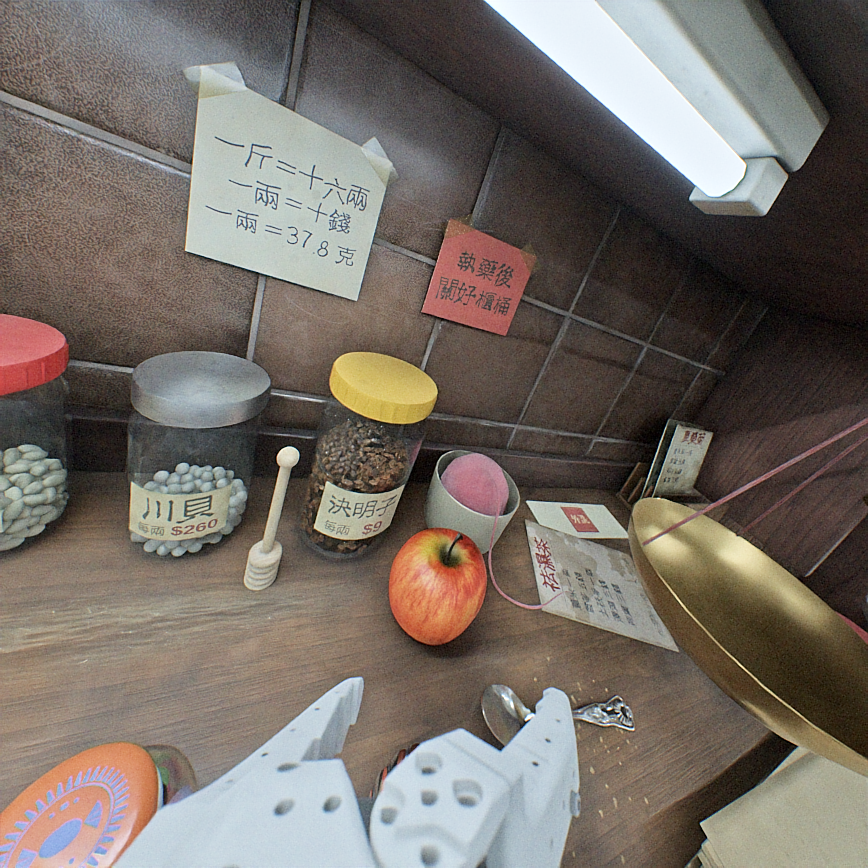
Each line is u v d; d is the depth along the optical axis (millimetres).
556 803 77
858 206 181
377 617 238
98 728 151
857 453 403
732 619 216
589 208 331
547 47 100
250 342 273
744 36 103
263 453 297
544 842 69
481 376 371
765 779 219
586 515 449
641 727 238
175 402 179
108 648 175
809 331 462
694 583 233
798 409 457
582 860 171
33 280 210
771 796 211
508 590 299
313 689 191
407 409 225
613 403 482
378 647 221
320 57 214
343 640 217
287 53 208
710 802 214
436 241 290
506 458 419
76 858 93
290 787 58
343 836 51
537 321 367
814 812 212
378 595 252
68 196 200
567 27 94
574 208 325
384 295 294
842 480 410
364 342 305
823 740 129
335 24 210
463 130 261
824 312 416
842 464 412
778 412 475
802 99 122
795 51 113
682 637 165
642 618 326
